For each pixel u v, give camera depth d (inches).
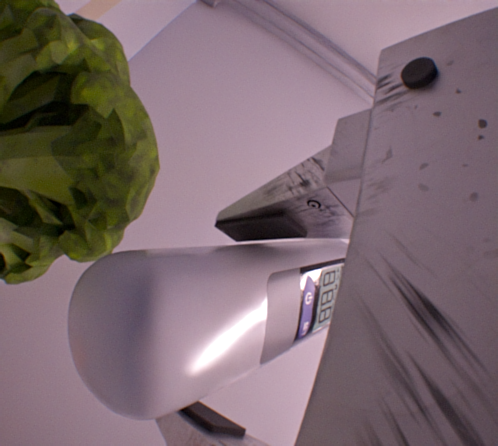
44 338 9.57
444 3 16.74
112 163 4.32
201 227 13.91
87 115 4.32
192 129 15.59
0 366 8.47
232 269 2.89
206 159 15.31
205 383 2.51
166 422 2.69
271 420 11.99
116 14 10.98
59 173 4.32
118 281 2.17
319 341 14.37
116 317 2.06
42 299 10.01
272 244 4.04
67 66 4.04
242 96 17.99
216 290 2.61
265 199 3.45
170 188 13.92
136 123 4.44
